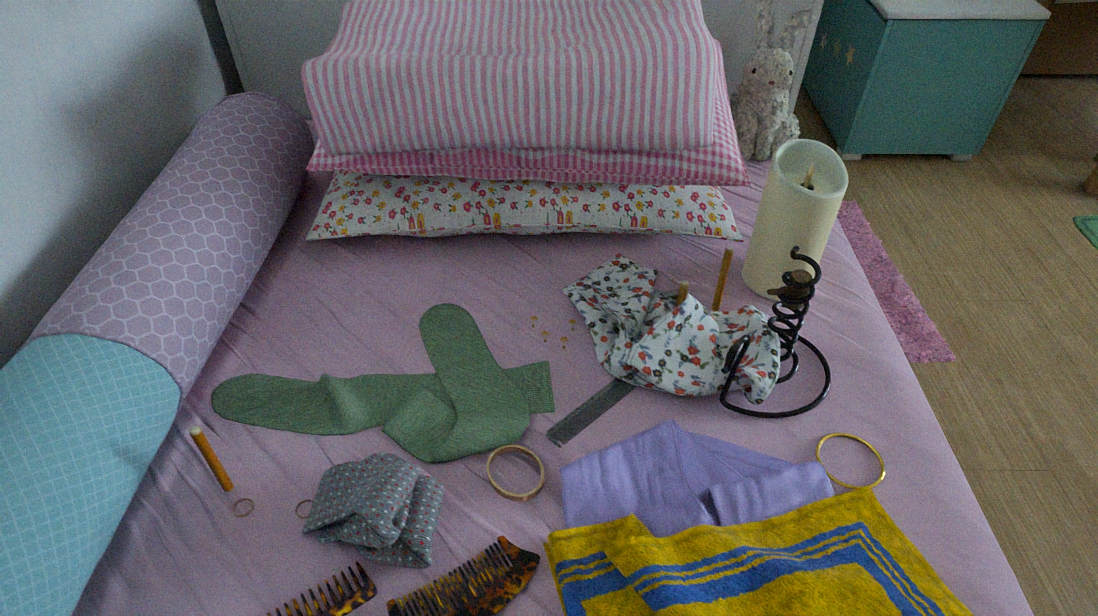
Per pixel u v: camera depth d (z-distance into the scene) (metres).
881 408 0.752
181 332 0.703
